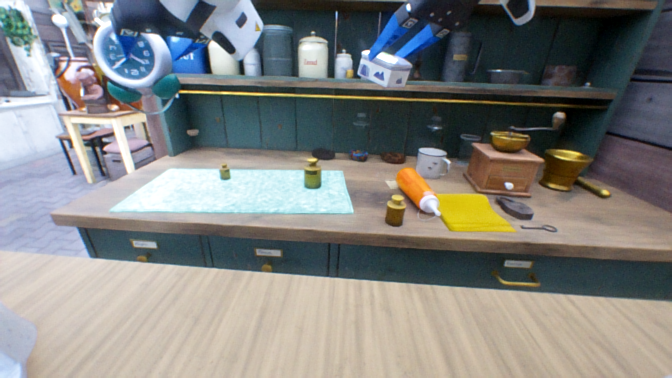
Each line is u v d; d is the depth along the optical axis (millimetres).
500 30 822
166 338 317
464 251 570
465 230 542
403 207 535
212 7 266
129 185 700
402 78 508
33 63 3386
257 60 845
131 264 432
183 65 812
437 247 534
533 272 583
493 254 569
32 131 3249
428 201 579
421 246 536
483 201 635
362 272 612
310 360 298
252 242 596
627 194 738
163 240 610
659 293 586
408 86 780
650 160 727
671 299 595
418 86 778
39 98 3336
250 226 542
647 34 688
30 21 3198
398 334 331
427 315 358
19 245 1772
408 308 368
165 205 598
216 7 271
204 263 632
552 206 656
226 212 581
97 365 285
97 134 2846
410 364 297
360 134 987
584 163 690
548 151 776
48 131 3432
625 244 513
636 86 770
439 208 618
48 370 278
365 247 582
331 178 773
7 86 3359
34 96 3283
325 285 403
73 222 567
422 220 573
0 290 373
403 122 959
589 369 296
